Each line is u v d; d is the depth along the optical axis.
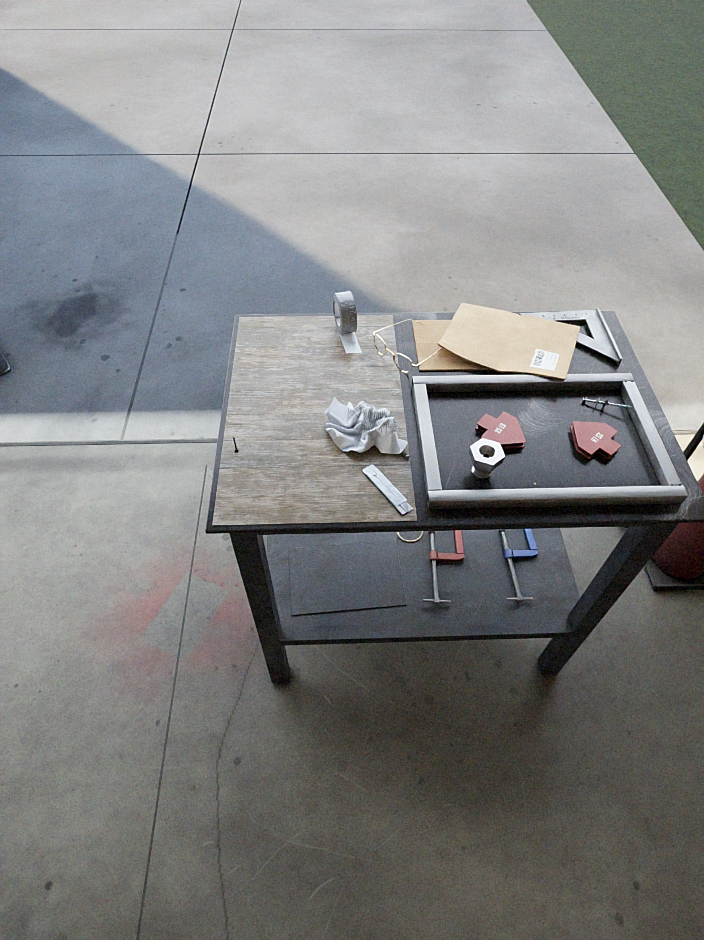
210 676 1.737
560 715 1.682
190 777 1.573
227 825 1.506
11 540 2.008
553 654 1.649
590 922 1.393
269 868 1.451
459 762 1.604
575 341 1.326
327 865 1.457
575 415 1.205
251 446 1.143
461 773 1.587
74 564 1.956
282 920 1.389
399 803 1.542
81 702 1.687
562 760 1.609
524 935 1.377
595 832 1.506
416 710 1.686
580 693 1.720
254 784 1.565
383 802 1.543
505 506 1.059
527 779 1.580
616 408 1.219
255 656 1.775
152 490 2.143
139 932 1.371
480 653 1.789
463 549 1.648
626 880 1.445
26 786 1.554
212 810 1.526
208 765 1.591
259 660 1.768
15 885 1.423
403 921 1.391
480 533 1.694
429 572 1.616
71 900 1.406
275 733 1.643
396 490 1.077
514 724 1.665
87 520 2.061
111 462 2.219
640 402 1.194
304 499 1.068
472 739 1.640
